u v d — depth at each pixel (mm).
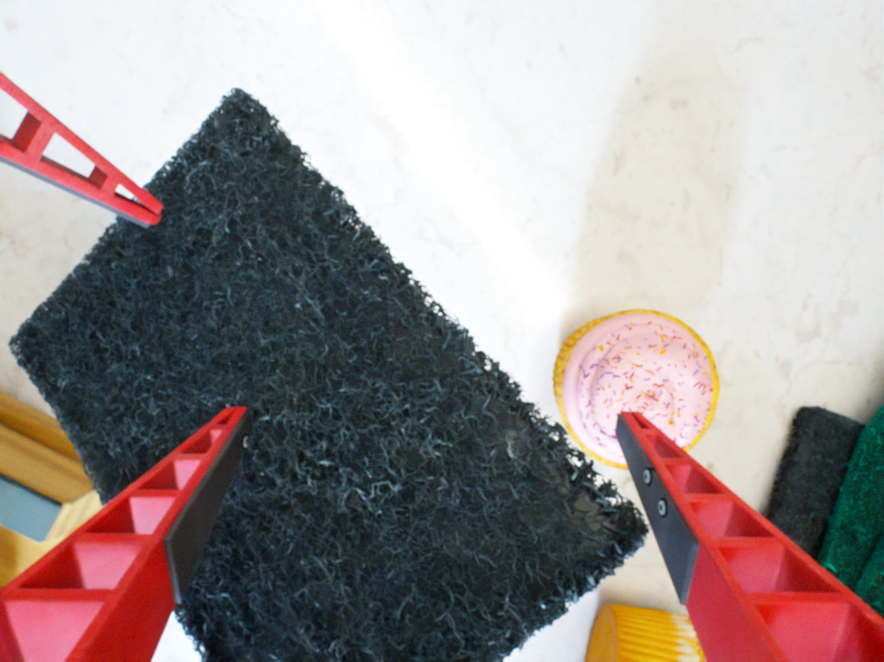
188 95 257
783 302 275
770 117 269
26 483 225
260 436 150
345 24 257
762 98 268
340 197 158
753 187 271
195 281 164
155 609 98
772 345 277
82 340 172
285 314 155
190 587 153
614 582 282
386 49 259
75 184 106
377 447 143
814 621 90
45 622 88
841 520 261
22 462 233
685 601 107
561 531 126
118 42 254
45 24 252
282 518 148
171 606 104
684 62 265
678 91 266
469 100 262
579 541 125
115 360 168
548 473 130
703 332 275
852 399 281
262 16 255
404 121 262
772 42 266
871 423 267
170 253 169
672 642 242
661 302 273
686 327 242
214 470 120
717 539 102
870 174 273
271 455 149
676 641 244
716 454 280
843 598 90
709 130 268
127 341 170
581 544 125
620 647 240
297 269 156
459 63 261
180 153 170
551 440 131
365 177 263
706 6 264
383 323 146
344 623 139
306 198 155
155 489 117
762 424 280
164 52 255
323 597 142
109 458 166
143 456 161
